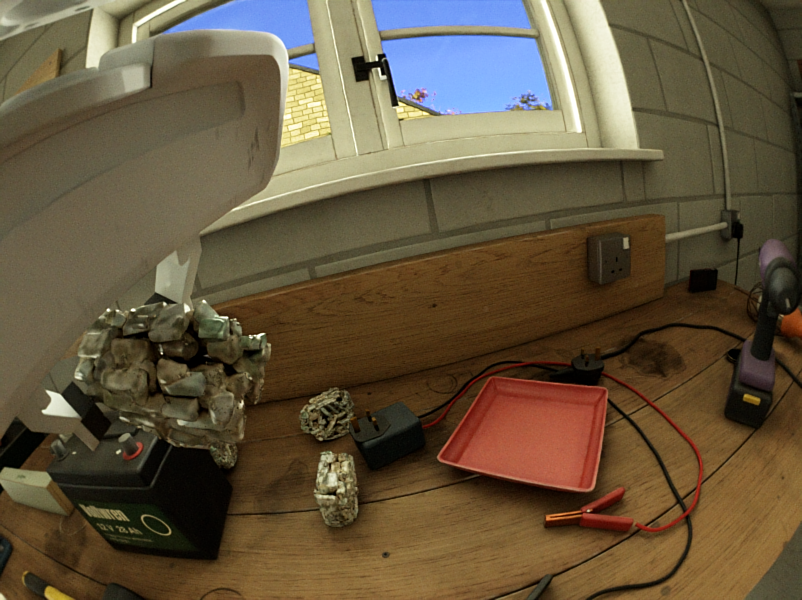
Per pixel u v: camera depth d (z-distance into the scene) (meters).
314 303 0.529
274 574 0.244
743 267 0.720
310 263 0.558
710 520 0.164
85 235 0.055
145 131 0.064
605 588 0.165
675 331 0.488
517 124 0.668
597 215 0.593
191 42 0.054
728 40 0.437
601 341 0.540
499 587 0.205
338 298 0.532
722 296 0.537
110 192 0.059
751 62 0.461
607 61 0.526
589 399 0.390
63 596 0.102
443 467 0.368
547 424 0.381
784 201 0.679
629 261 0.533
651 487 0.242
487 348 0.595
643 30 0.452
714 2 0.377
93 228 0.057
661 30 0.449
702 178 0.596
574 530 0.237
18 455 0.386
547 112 0.664
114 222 0.064
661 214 0.611
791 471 0.129
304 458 0.422
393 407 0.431
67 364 0.538
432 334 0.572
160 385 0.081
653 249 0.582
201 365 0.093
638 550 0.184
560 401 0.413
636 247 0.574
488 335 0.587
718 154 0.577
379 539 0.284
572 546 0.221
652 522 0.209
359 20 0.533
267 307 0.521
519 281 0.562
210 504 0.298
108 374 0.078
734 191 0.622
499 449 0.364
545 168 0.551
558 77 0.635
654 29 0.449
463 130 0.662
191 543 0.239
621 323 0.577
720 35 0.433
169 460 0.259
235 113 0.100
